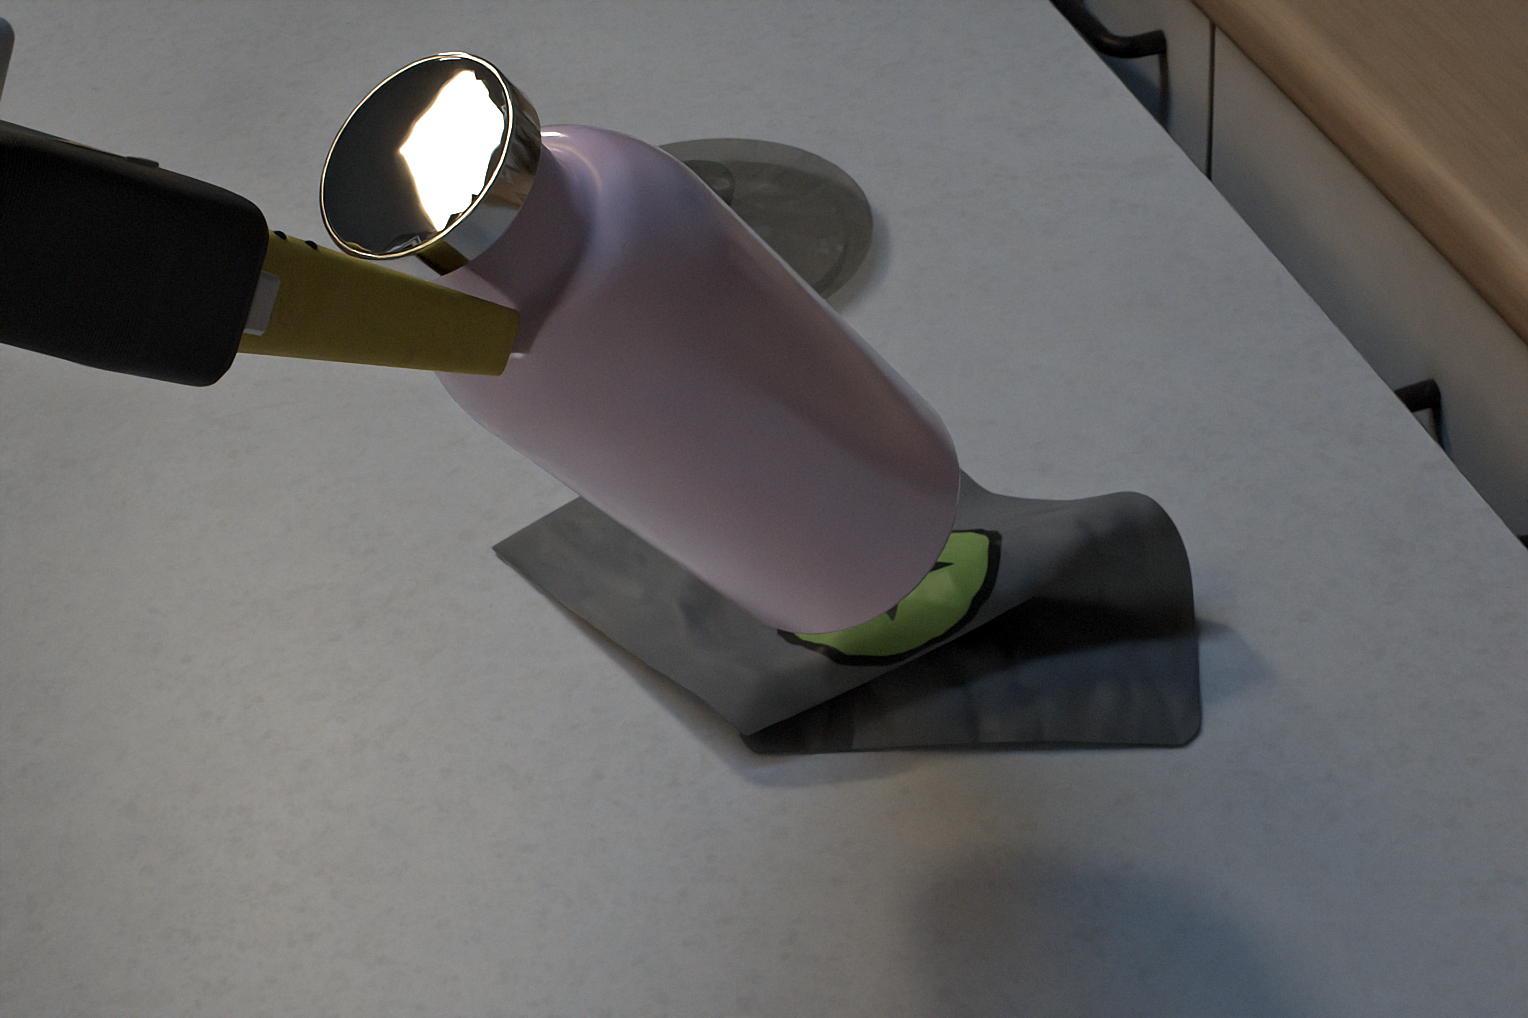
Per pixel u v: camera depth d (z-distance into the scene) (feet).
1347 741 2.207
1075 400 2.546
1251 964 2.032
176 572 2.373
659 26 3.105
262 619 2.323
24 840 2.122
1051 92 2.973
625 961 2.032
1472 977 2.021
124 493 2.461
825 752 2.198
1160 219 2.777
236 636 2.307
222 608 2.335
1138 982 2.019
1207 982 2.019
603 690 2.253
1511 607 2.329
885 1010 1.998
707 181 2.841
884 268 2.712
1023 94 2.970
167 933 2.048
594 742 2.207
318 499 2.447
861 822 2.140
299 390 2.575
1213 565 2.369
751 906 2.074
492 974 2.021
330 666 2.277
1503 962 2.032
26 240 1.118
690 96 2.978
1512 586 2.349
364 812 2.147
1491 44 3.048
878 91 2.978
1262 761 2.190
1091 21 3.625
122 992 2.002
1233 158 3.512
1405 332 3.181
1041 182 2.831
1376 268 3.200
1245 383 2.566
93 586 2.360
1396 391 3.134
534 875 2.097
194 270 1.158
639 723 2.223
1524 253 2.734
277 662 2.281
